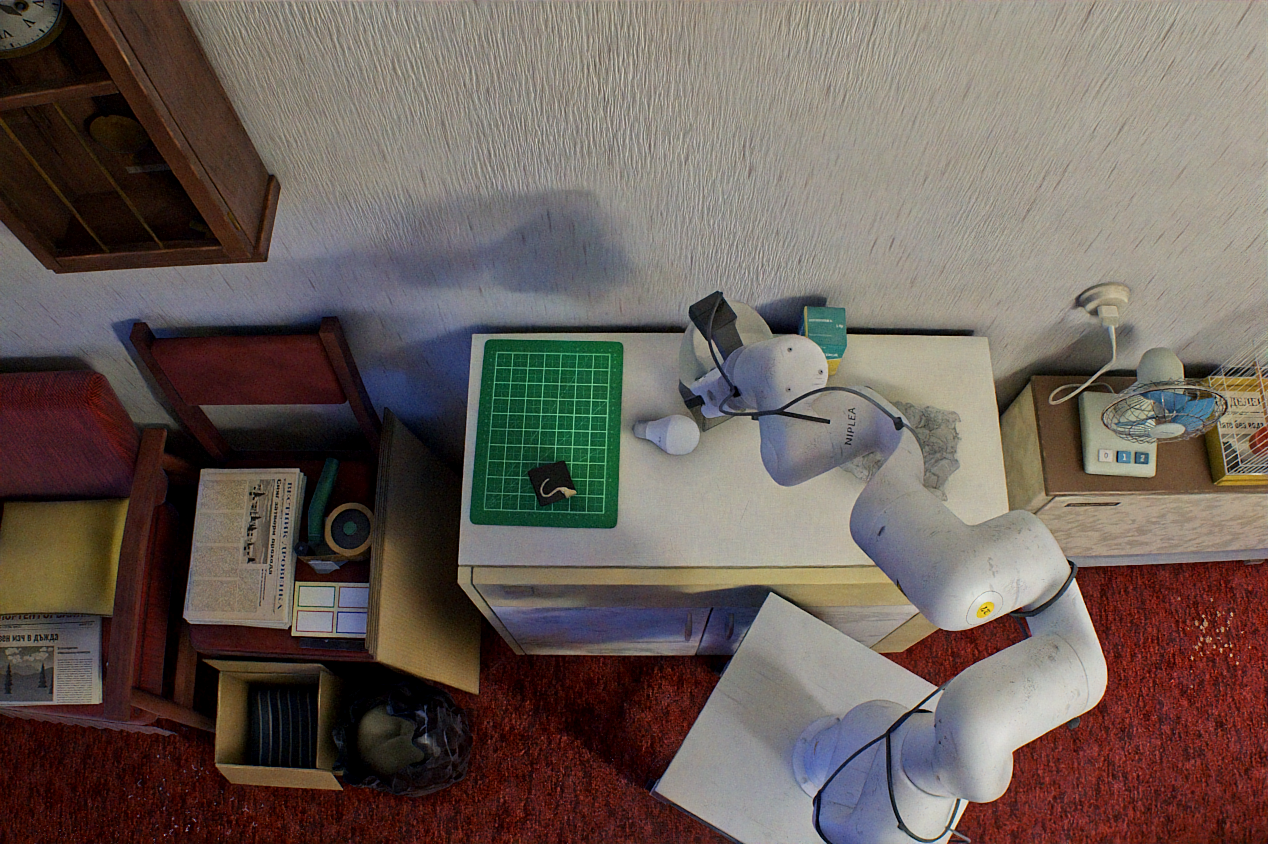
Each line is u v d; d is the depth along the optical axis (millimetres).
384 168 1227
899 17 969
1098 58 1000
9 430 1706
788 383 1042
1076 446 1703
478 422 1569
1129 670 2205
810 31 996
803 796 1360
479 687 2217
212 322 1618
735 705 1405
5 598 1783
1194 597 2259
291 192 1269
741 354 1133
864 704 1128
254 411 1996
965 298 1538
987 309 1570
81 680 1787
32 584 1773
